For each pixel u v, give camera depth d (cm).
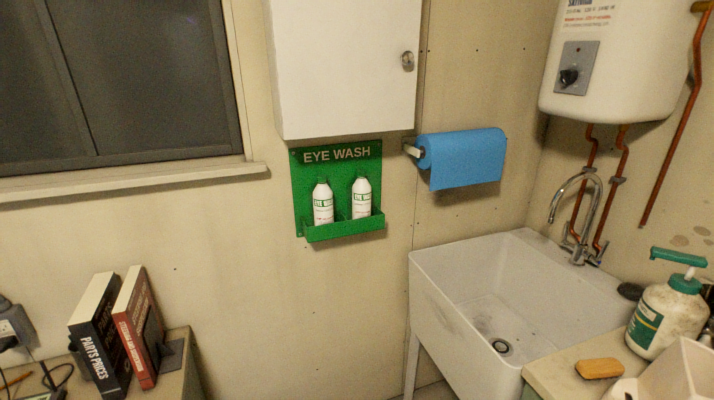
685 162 92.8
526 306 138.3
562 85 94.4
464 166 107.1
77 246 90.2
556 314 125.2
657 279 103.7
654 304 74.7
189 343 106.2
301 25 74.4
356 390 155.1
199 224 99.3
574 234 124.7
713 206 88.7
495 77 114.6
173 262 101.1
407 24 82.4
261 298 117.1
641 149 102.4
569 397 70.7
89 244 91.1
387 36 81.9
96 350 79.7
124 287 86.7
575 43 89.1
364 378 153.7
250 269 111.1
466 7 101.4
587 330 114.4
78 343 77.5
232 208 100.9
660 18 77.0
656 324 74.8
